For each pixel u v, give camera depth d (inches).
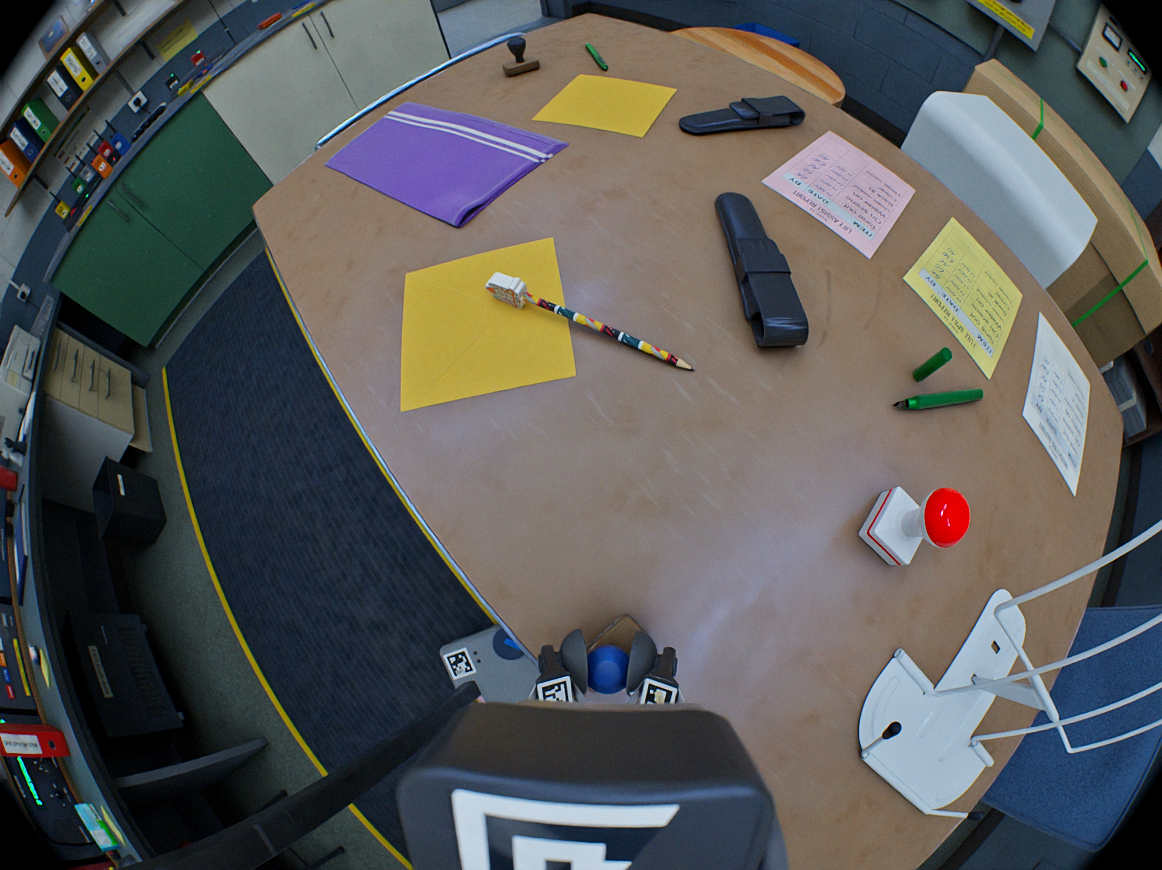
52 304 29.23
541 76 19.75
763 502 11.51
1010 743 6.79
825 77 42.33
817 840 7.60
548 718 2.24
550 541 11.81
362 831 30.43
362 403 13.81
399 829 30.68
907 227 14.13
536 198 15.93
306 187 18.96
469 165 17.08
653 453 12.29
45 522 26.80
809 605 10.43
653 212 15.11
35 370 23.82
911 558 9.46
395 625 38.78
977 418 11.28
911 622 9.69
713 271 14.01
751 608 10.64
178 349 56.39
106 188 27.56
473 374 13.60
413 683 36.72
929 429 11.46
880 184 14.97
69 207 25.71
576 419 12.83
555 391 13.17
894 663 9.30
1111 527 27.85
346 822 30.82
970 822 19.82
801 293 13.45
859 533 10.76
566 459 12.49
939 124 14.86
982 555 9.81
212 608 40.68
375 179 17.82
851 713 9.11
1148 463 22.96
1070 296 21.90
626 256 14.52
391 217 16.69
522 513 12.13
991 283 12.84
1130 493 26.84
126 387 46.95
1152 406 21.51
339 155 19.32
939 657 9.07
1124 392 26.96
